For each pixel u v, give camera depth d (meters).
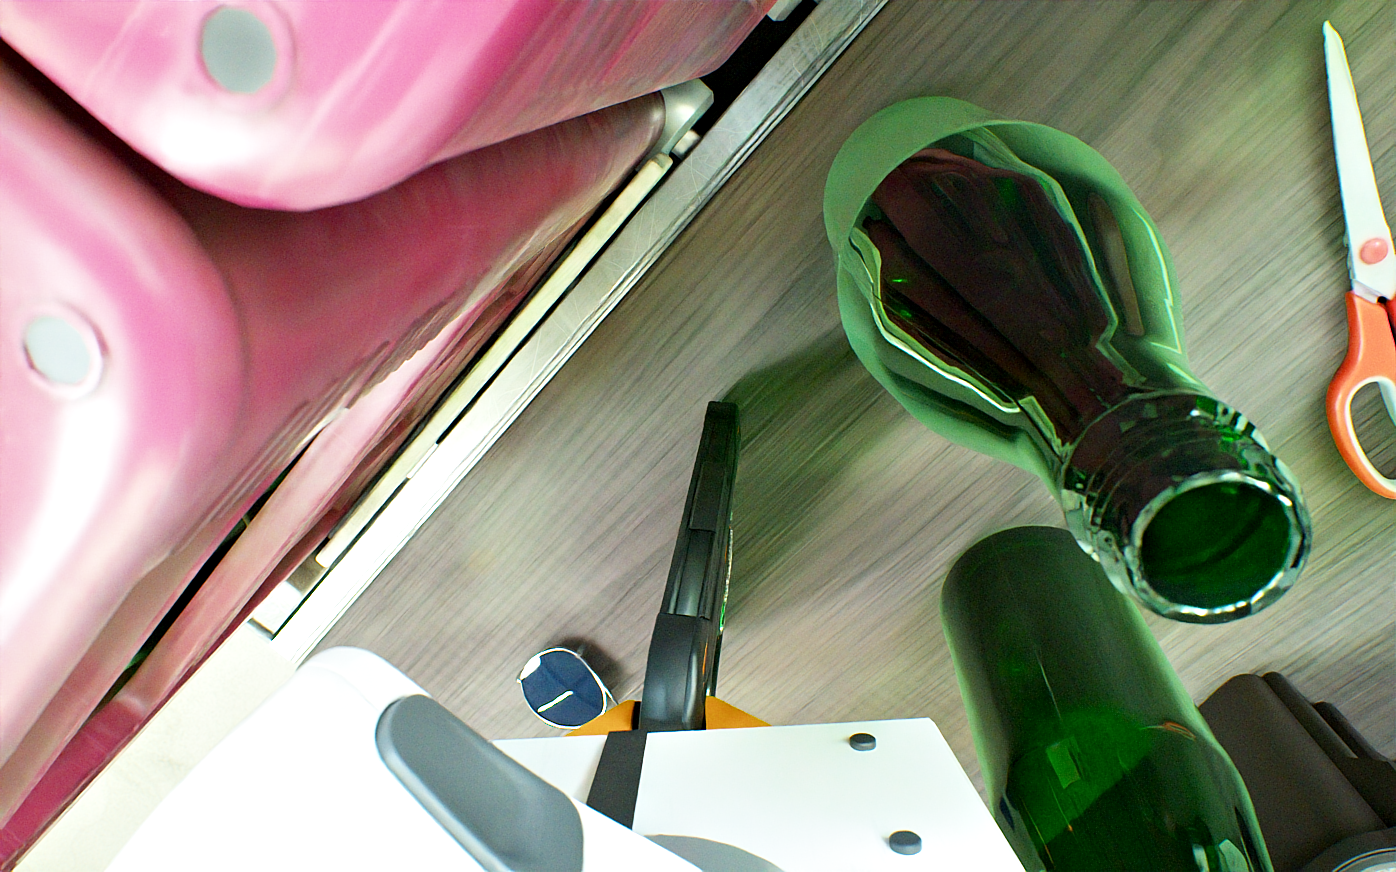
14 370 0.086
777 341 0.446
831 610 0.495
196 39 0.072
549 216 0.227
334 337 0.114
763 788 0.199
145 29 0.073
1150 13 0.377
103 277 0.081
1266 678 0.471
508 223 0.184
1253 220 0.400
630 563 0.500
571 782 0.206
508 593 0.516
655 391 0.463
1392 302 0.396
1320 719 0.433
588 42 0.100
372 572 0.527
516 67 0.083
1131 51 0.383
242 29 0.072
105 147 0.086
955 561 0.475
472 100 0.075
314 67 0.073
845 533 0.478
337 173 0.076
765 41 0.521
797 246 0.429
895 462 0.461
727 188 0.424
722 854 0.156
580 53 0.102
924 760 0.206
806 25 0.398
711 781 0.203
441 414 0.435
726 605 0.501
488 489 0.495
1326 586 0.455
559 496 0.491
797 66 0.405
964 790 0.193
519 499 0.494
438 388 0.442
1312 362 0.418
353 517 0.461
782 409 0.458
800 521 0.478
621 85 0.157
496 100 0.085
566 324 0.460
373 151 0.075
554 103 0.115
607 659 0.524
